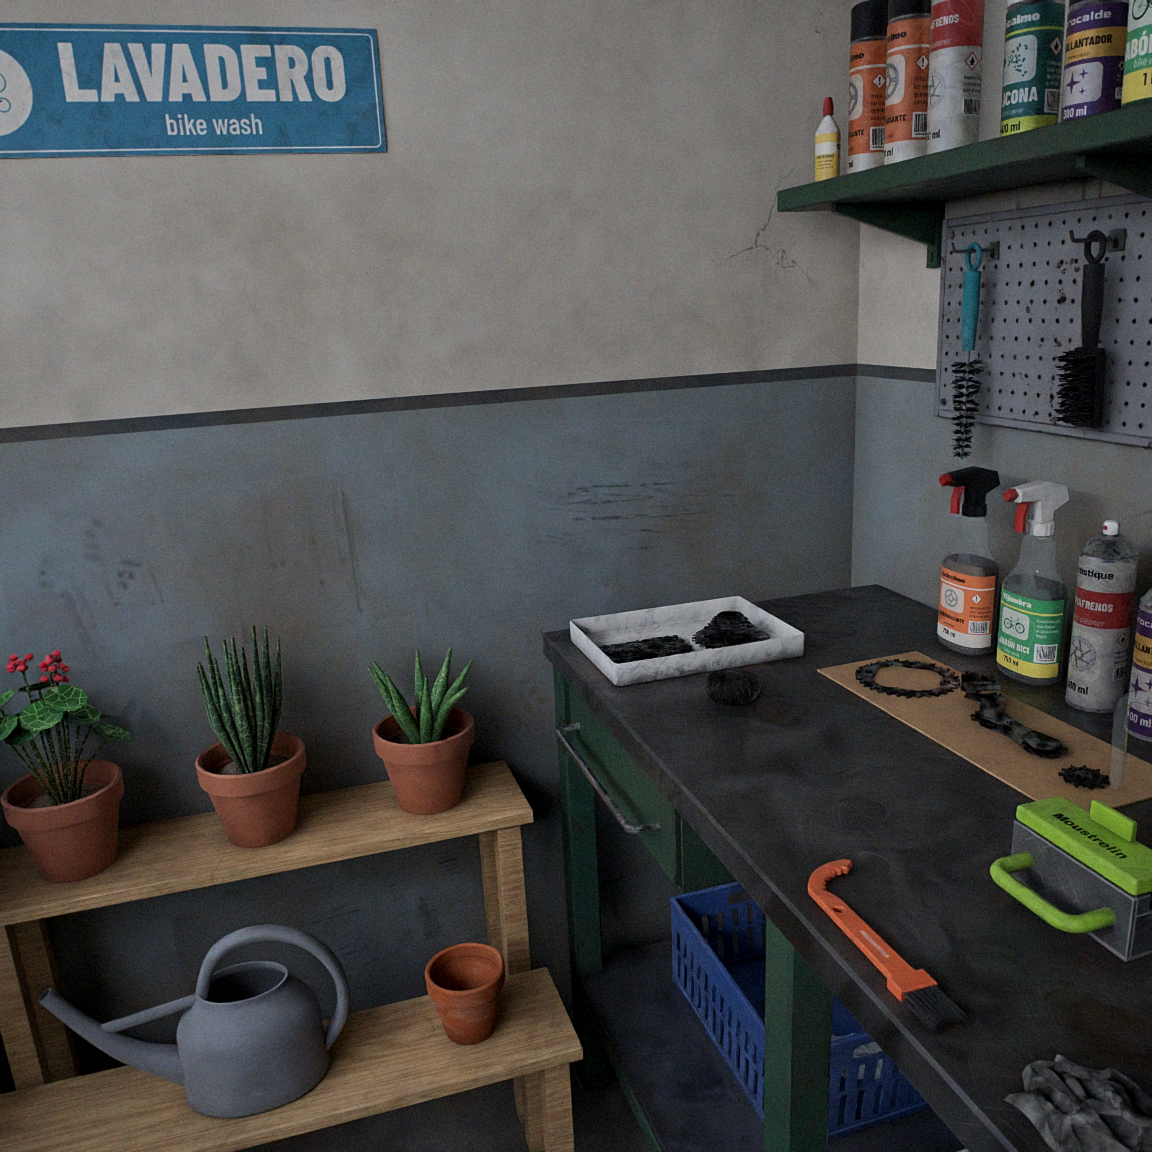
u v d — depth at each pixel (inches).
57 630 58.49
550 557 66.76
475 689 67.50
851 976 30.32
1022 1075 25.88
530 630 67.64
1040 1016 28.02
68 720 54.01
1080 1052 26.60
